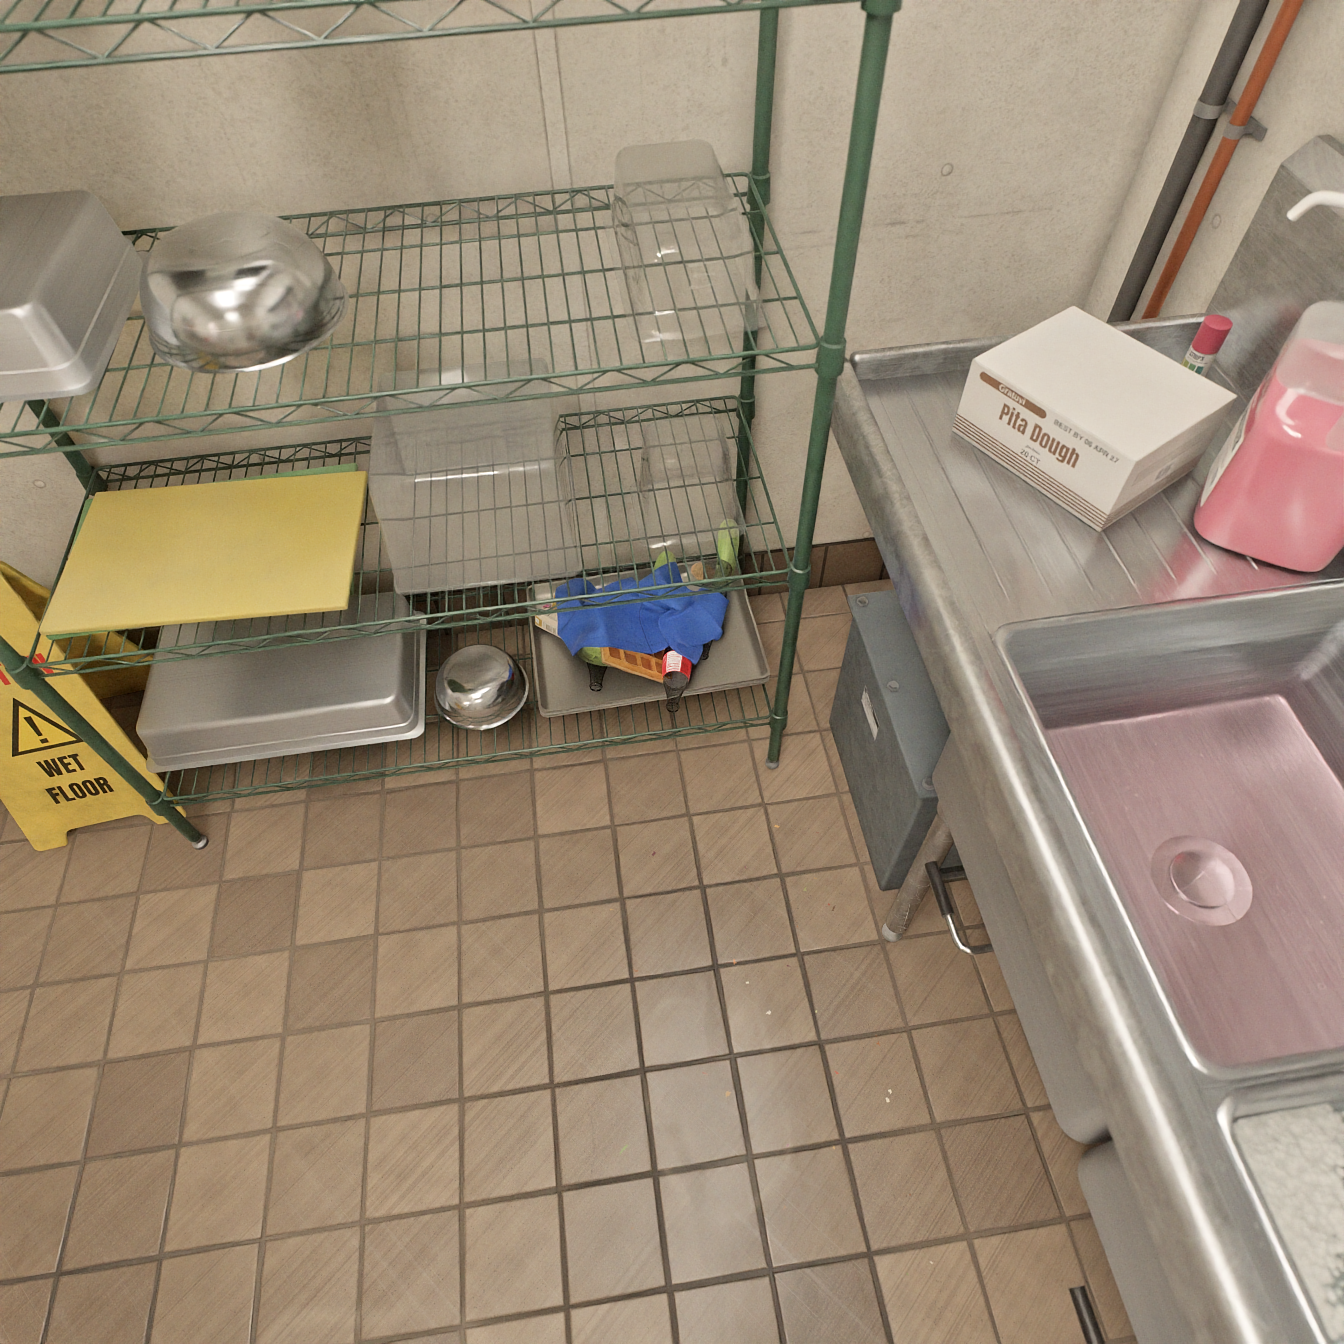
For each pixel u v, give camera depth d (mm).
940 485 1132
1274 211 1133
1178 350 1286
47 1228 1433
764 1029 1586
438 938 1697
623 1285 1369
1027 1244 1387
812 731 1951
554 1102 1525
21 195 1137
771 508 1480
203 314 1027
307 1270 1390
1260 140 1197
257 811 1867
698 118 1301
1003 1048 1557
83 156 1226
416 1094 1537
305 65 1179
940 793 1206
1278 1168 752
